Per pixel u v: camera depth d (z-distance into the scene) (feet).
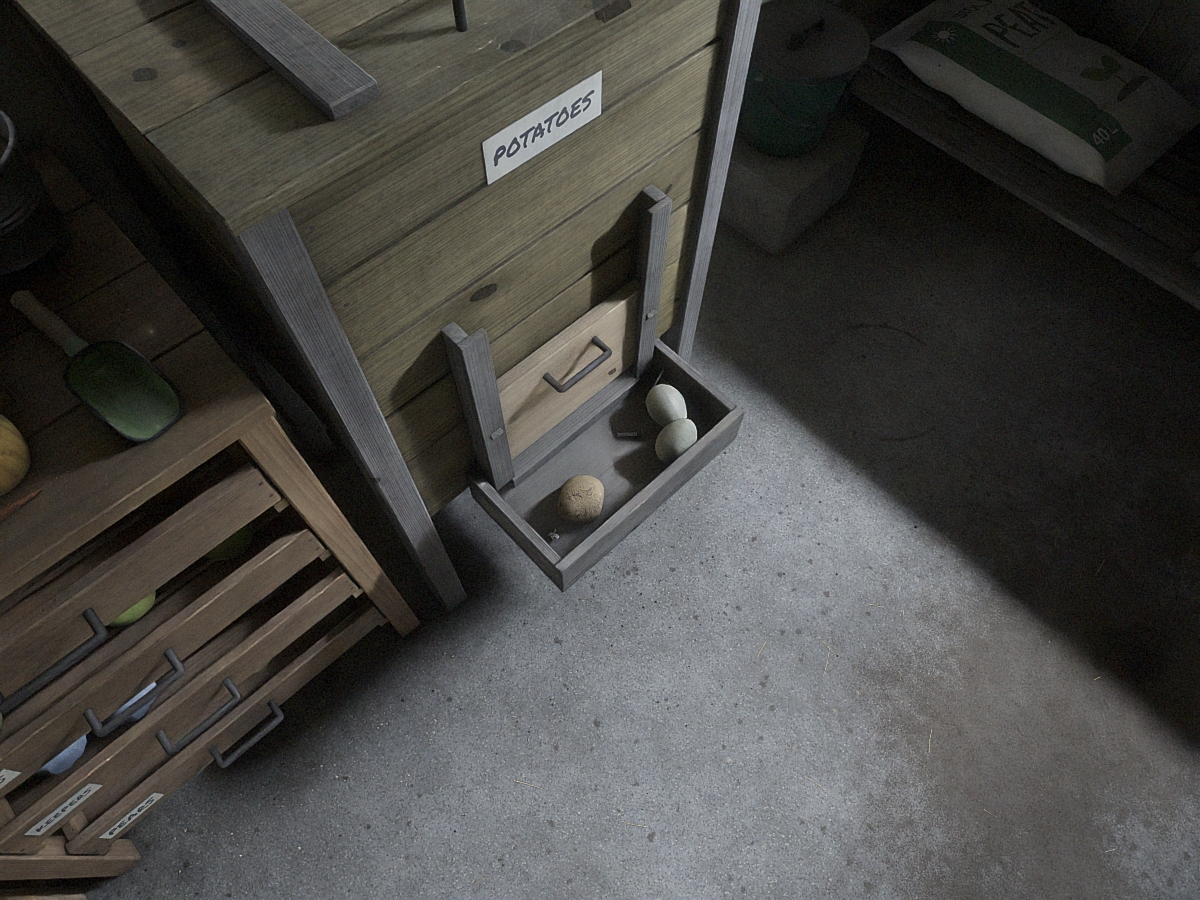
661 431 3.901
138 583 2.600
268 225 1.926
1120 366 5.694
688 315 4.286
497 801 4.263
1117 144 5.436
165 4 2.157
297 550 3.172
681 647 4.676
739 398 5.513
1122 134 5.453
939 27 5.953
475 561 4.912
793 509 5.114
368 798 4.260
